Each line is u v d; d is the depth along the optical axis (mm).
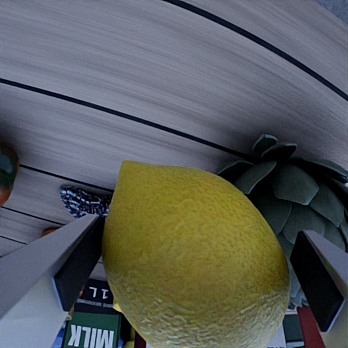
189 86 167
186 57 152
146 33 141
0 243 349
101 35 141
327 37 134
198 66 157
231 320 56
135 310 61
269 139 188
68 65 155
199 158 215
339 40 134
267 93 168
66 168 226
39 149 209
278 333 458
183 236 59
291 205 145
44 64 153
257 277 59
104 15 132
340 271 53
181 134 197
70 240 65
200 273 56
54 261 55
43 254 57
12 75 158
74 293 61
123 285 62
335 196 151
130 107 180
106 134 198
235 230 61
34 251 58
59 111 182
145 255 59
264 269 61
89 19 133
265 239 66
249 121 187
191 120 188
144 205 65
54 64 154
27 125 190
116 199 74
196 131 195
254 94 170
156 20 135
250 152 209
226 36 141
